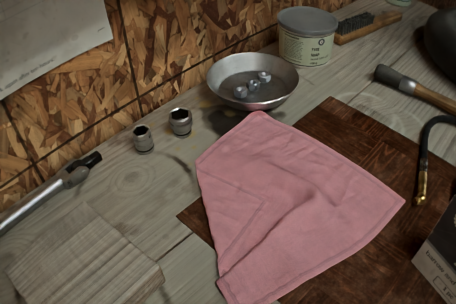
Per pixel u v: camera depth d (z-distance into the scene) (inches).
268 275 16.09
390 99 24.49
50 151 20.89
